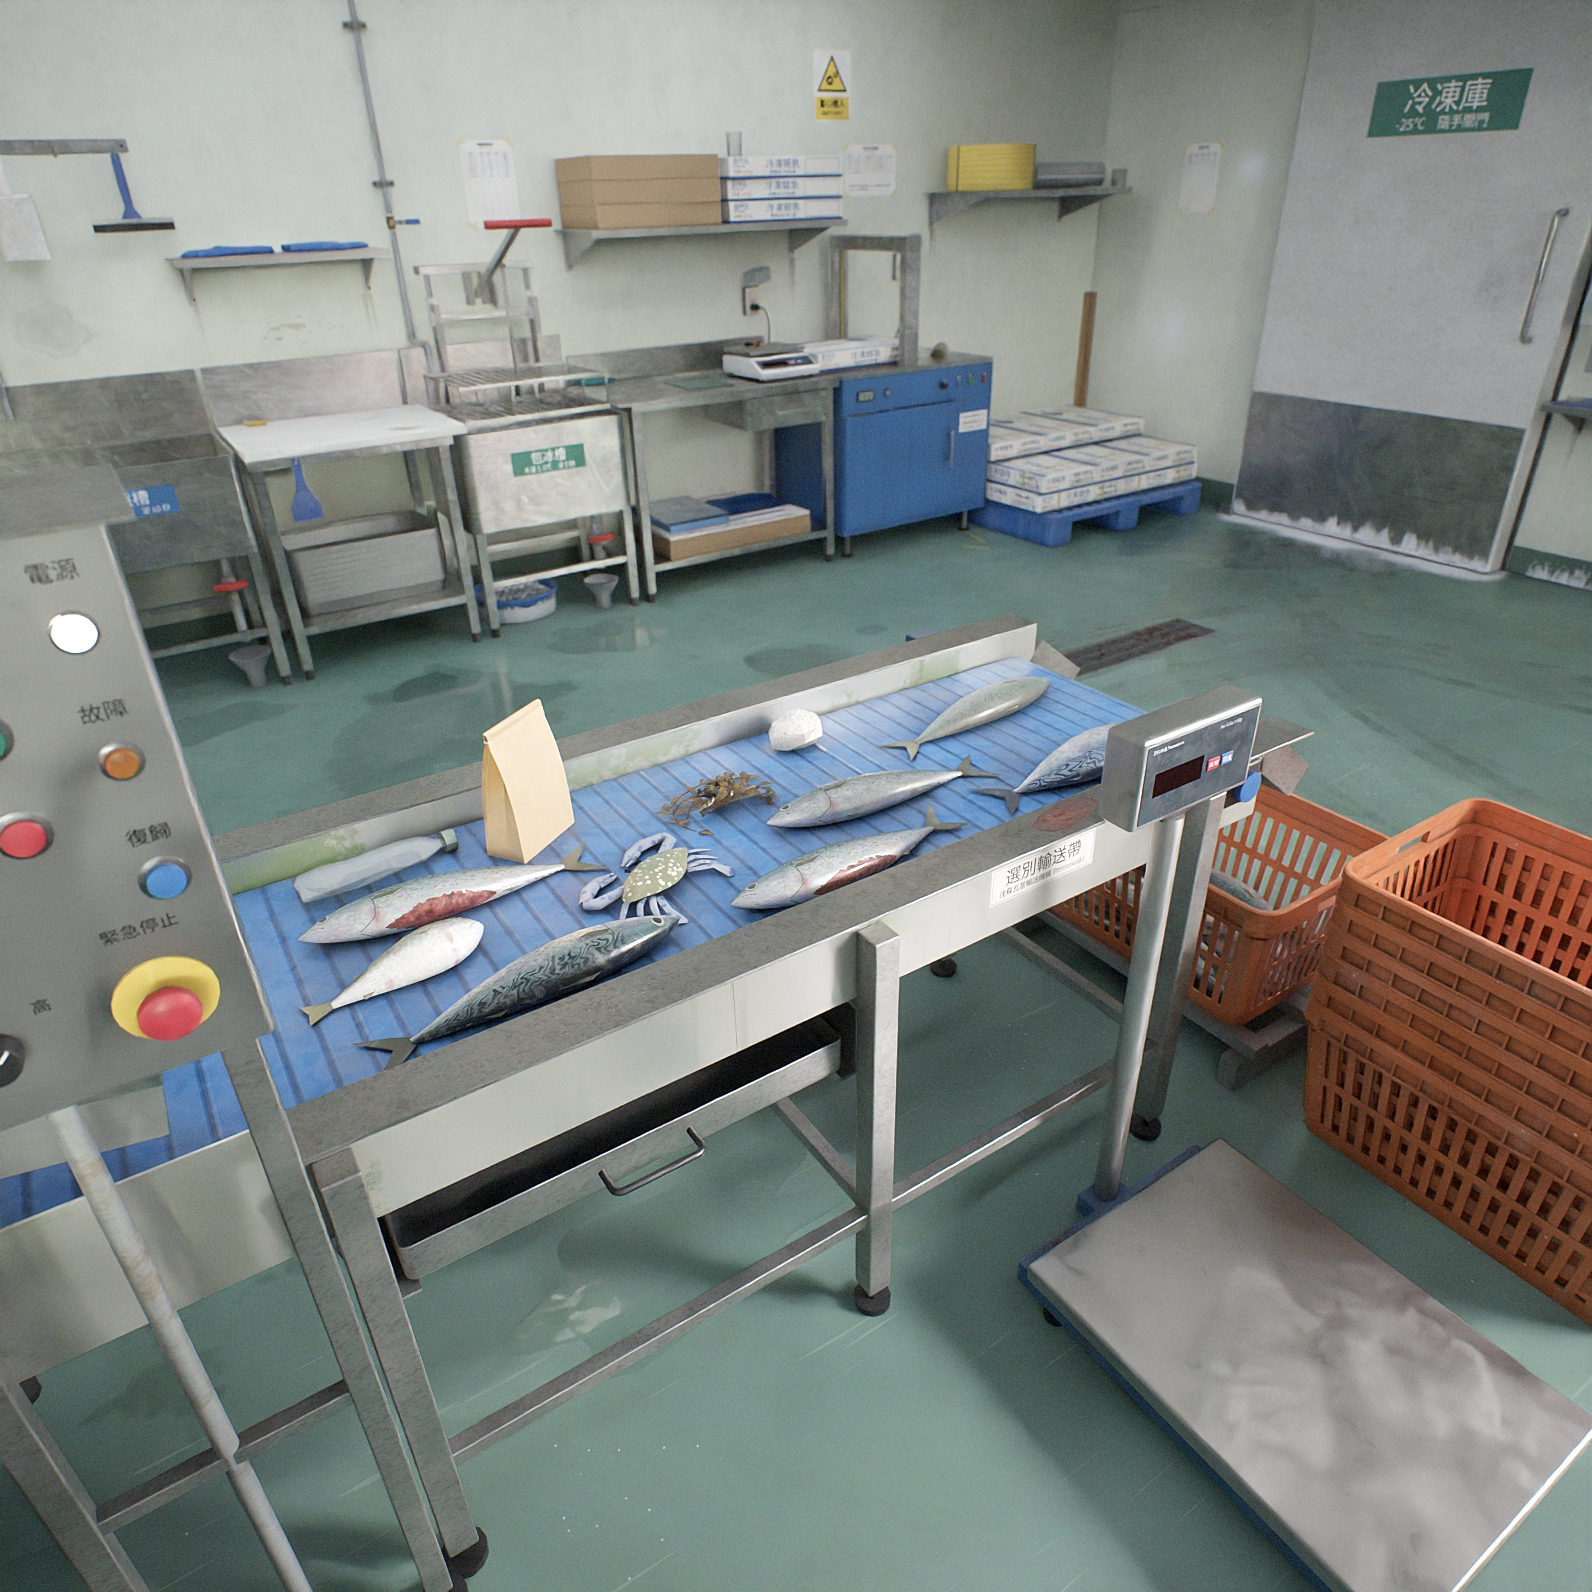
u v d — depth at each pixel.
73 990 0.728
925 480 5.142
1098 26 5.457
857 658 1.955
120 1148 1.043
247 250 3.727
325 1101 1.022
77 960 0.722
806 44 4.688
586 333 4.669
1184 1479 1.450
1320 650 3.982
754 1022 1.320
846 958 1.367
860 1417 1.537
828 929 1.240
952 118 5.216
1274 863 2.323
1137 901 2.170
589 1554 1.390
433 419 4.022
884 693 1.940
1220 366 5.582
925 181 5.272
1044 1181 1.893
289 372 4.058
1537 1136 1.570
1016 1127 1.710
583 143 4.357
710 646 4.183
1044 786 1.599
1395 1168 1.890
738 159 4.340
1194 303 5.603
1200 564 4.912
